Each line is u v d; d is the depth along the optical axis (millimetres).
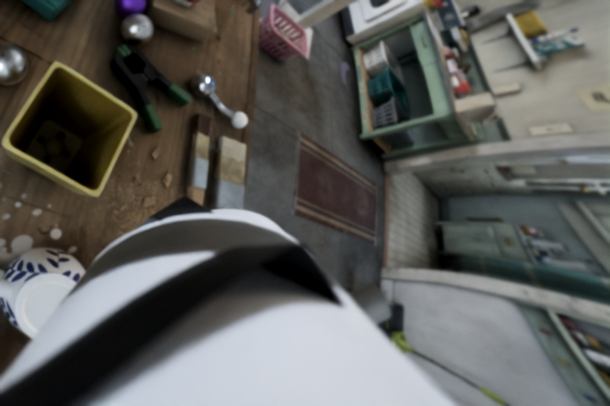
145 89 385
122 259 56
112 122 292
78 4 369
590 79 1614
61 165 311
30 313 187
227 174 397
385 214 2484
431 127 2279
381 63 2615
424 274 1913
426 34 2047
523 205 2931
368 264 2166
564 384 1379
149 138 372
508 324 1509
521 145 1684
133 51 368
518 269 2380
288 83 2073
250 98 476
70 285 201
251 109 471
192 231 61
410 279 1996
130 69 382
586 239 2621
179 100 395
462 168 2761
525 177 2643
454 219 3427
